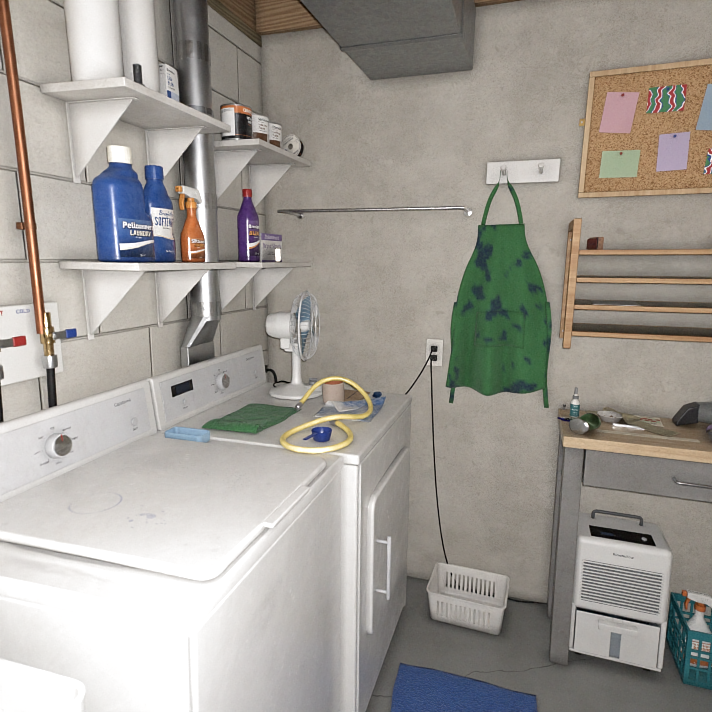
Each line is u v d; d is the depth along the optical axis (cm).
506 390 215.5
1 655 91.0
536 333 208.0
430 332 224.0
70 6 123.5
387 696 180.1
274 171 220.0
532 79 196.7
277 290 242.5
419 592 234.7
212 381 187.4
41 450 123.0
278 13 216.9
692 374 196.9
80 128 136.9
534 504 222.8
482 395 221.7
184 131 160.1
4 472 114.6
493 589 234.8
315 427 155.7
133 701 83.5
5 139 121.7
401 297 225.3
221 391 192.3
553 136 197.6
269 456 135.0
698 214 188.1
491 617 207.5
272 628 106.5
